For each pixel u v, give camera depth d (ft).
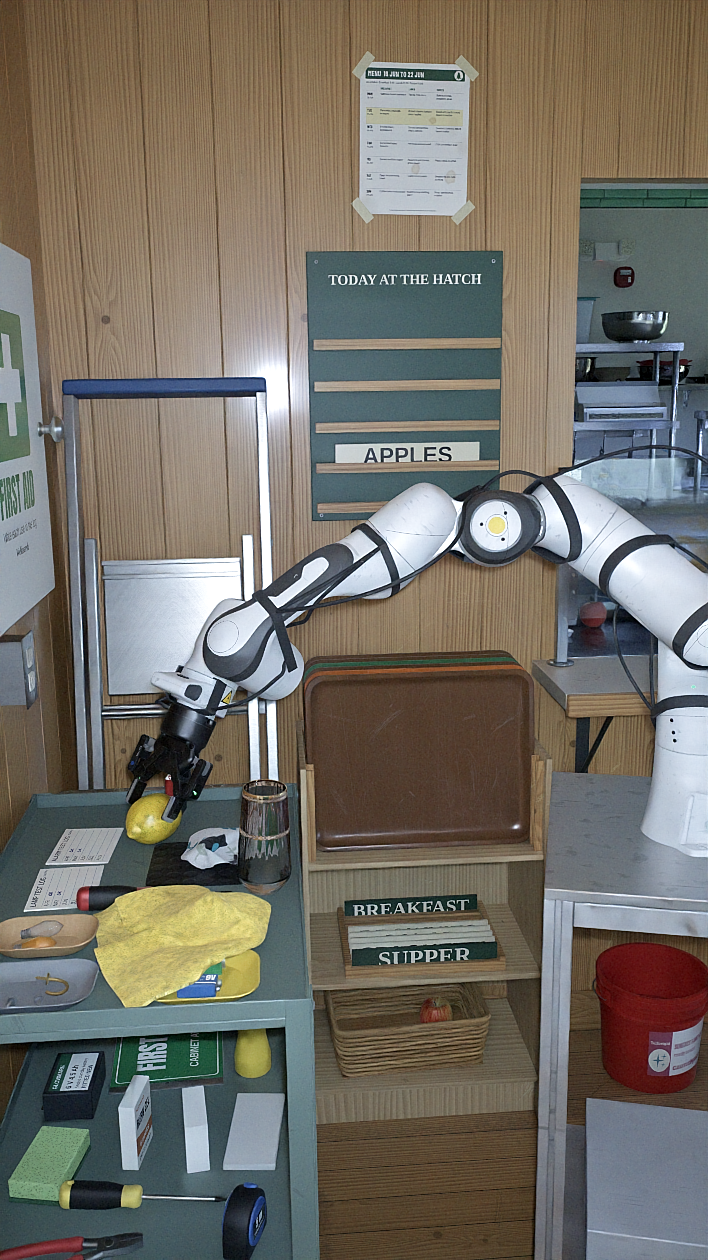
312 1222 3.998
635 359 21.810
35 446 4.590
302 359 7.206
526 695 7.074
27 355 4.491
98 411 7.173
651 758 8.038
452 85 6.908
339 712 7.027
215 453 7.294
